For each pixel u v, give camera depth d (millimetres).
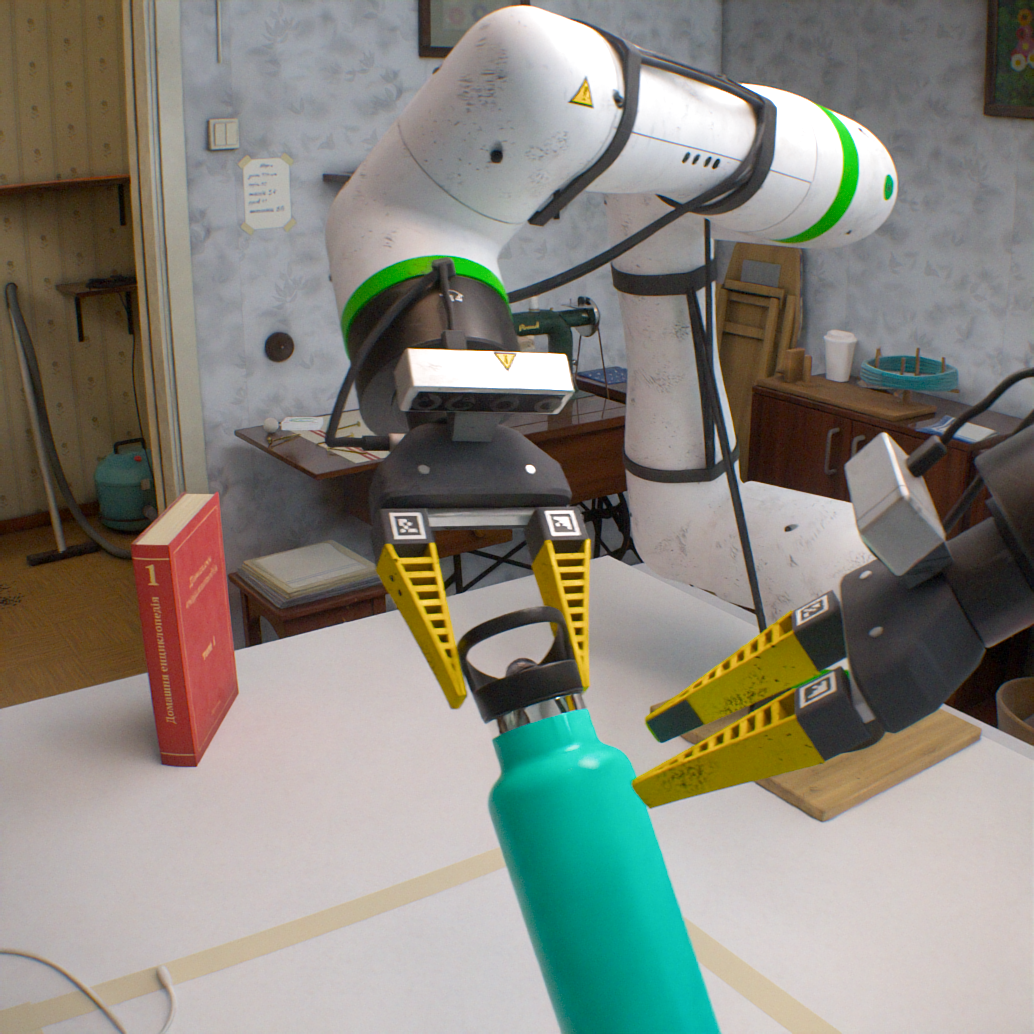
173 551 1135
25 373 3997
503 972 911
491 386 602
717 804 1142
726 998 876
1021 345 2803
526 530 647
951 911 963
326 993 885
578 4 3069
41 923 951
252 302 2786
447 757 1234
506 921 974
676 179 768
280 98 2671
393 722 1305
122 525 4183
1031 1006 839
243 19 2557
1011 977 875
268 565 2706
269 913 980
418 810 1138
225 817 1120
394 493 607
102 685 1381
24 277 4034
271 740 1265
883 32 2917
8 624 3474
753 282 3440
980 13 2661
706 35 3358
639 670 1424
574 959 511
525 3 2952
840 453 2916
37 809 1121
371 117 2822
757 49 3292
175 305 2663
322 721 1306
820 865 1039
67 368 4229
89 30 3895
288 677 1408
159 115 2506
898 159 2984
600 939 508
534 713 547
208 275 2700
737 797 1153
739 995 878
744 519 1119
